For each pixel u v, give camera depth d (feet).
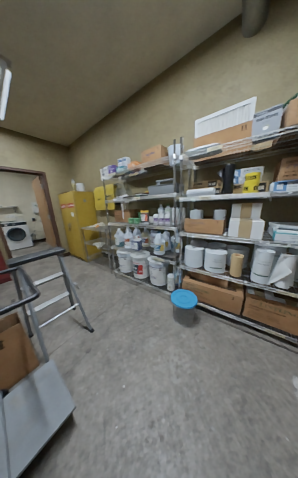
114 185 7.666
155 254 5.259
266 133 2.506
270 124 2.522
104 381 2.862
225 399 2.484
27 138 8.158
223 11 3.159
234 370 2.939
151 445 2.011
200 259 4.292
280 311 3.199
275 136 2.640
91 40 3.657
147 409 2.413
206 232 3.898
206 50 3.810
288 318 3.126
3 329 2.585
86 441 2.067
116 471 1.800
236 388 2.631
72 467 1.838
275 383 2.655
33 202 15.937
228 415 2.277
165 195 4.257
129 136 6.359
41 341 3.066
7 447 1.734
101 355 3.412
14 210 14.875
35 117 6.663
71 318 4.658
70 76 4.681
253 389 2.594
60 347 3.638
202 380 2.803
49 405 2.144
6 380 2.683
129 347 3.601
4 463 1.585
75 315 4.793
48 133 8.185
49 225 10.474
